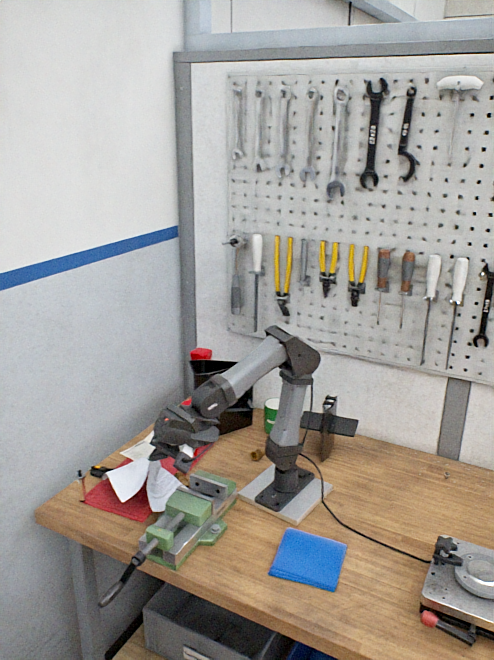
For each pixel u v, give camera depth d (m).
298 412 1.390
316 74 1.490
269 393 1.901
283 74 1.531
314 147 1.553
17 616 1.527
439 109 1.379
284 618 1.128
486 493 1.510
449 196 1.429
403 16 3.325
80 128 1.418
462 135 1.373
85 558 1.497
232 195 1.717
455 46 1.336
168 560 1.241
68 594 1.702
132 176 1.622
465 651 1.063
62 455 1.571
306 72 1.501
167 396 1.990
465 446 1.633
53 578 1.629
